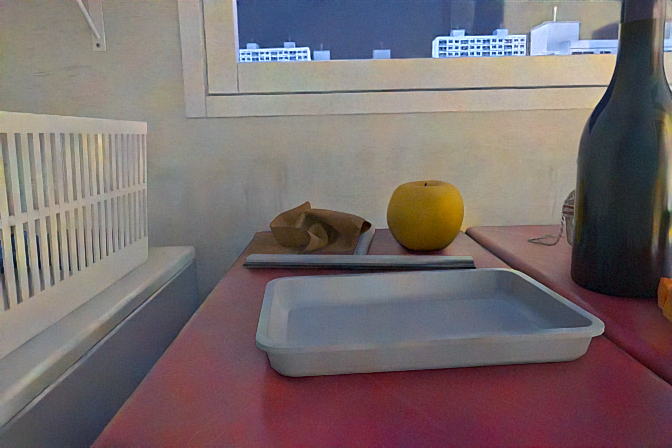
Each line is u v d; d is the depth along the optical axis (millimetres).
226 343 364
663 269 428
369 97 828
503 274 444
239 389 297
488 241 693
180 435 252
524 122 841
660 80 422
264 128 840
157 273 639
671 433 244
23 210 862
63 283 475
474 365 314
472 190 861
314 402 280
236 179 855
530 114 839
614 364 317
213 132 841
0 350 386
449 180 857
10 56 817
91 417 453
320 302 432
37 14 806
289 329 380
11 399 343
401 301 435
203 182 855
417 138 845
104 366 480
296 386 299
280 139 843
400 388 294
